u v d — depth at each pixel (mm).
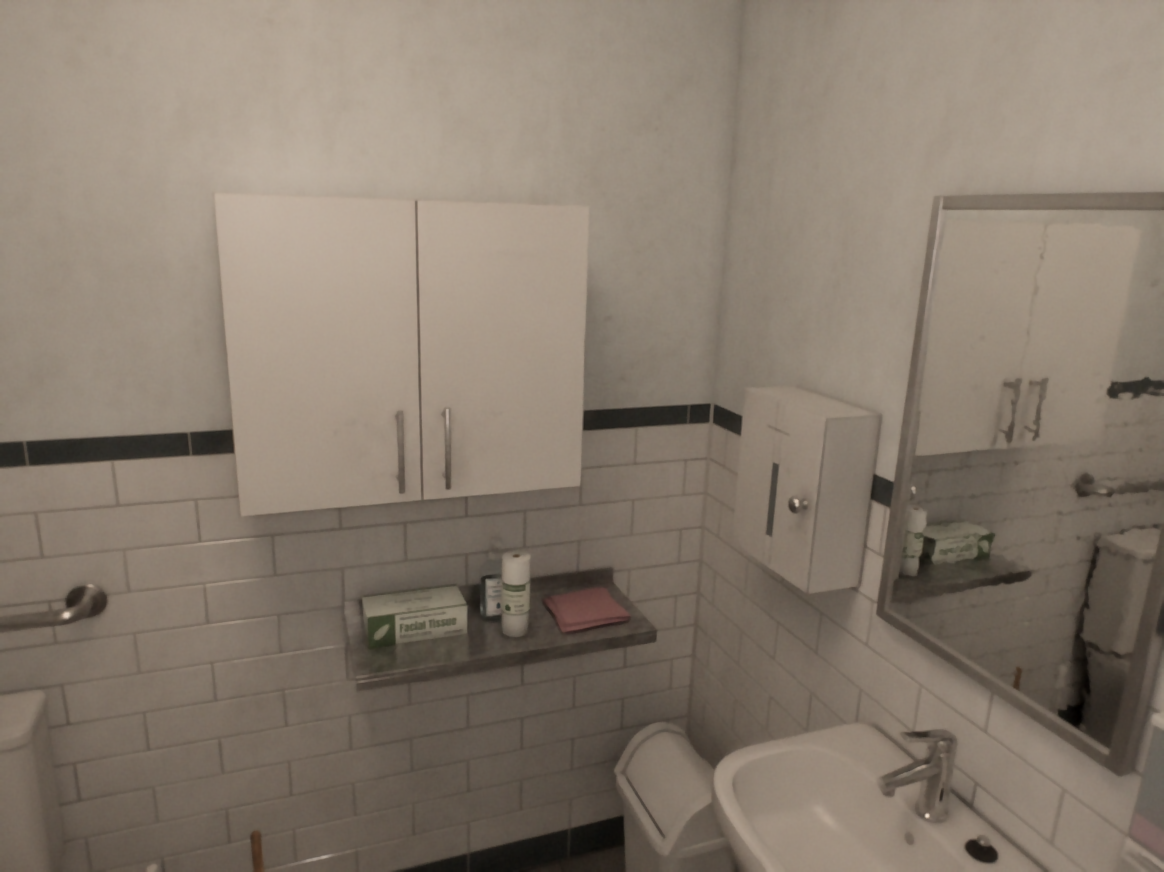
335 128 1675
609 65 1838
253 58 1592
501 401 1677
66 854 1866
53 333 1593
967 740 1406
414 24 1677
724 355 2090
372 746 2071
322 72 1641
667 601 2276
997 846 1315
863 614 1643
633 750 2151
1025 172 1228
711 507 2205
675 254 2014
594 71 1830
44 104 1495
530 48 1769
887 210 1507
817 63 1669
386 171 1731
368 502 1633
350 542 1912
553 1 1761
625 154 1904
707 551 2241
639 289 2004
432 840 2206
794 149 1760
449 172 1776
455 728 2141
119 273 1606
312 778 2033
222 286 1439
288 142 1651
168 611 1806
